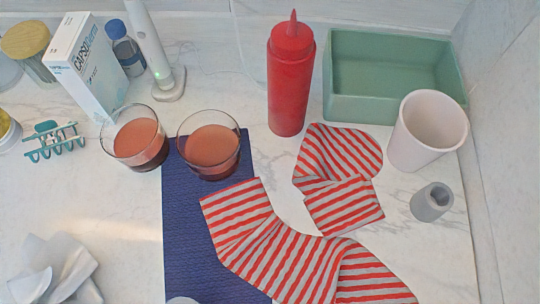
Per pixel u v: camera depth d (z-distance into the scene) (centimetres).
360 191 44.4
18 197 44.1
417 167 43.6
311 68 36.6
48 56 36.1
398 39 49.6
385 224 43.2
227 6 51.1
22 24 46.4
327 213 43.1
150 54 42.8
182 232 42.1
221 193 44.2
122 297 38.7
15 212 43.1
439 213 39.9
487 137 40.9
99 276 39.7
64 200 44.0
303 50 33.4
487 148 40.8
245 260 39.9
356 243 41.7
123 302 38.5
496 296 36.3
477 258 41.0
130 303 38.5
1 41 44.8
